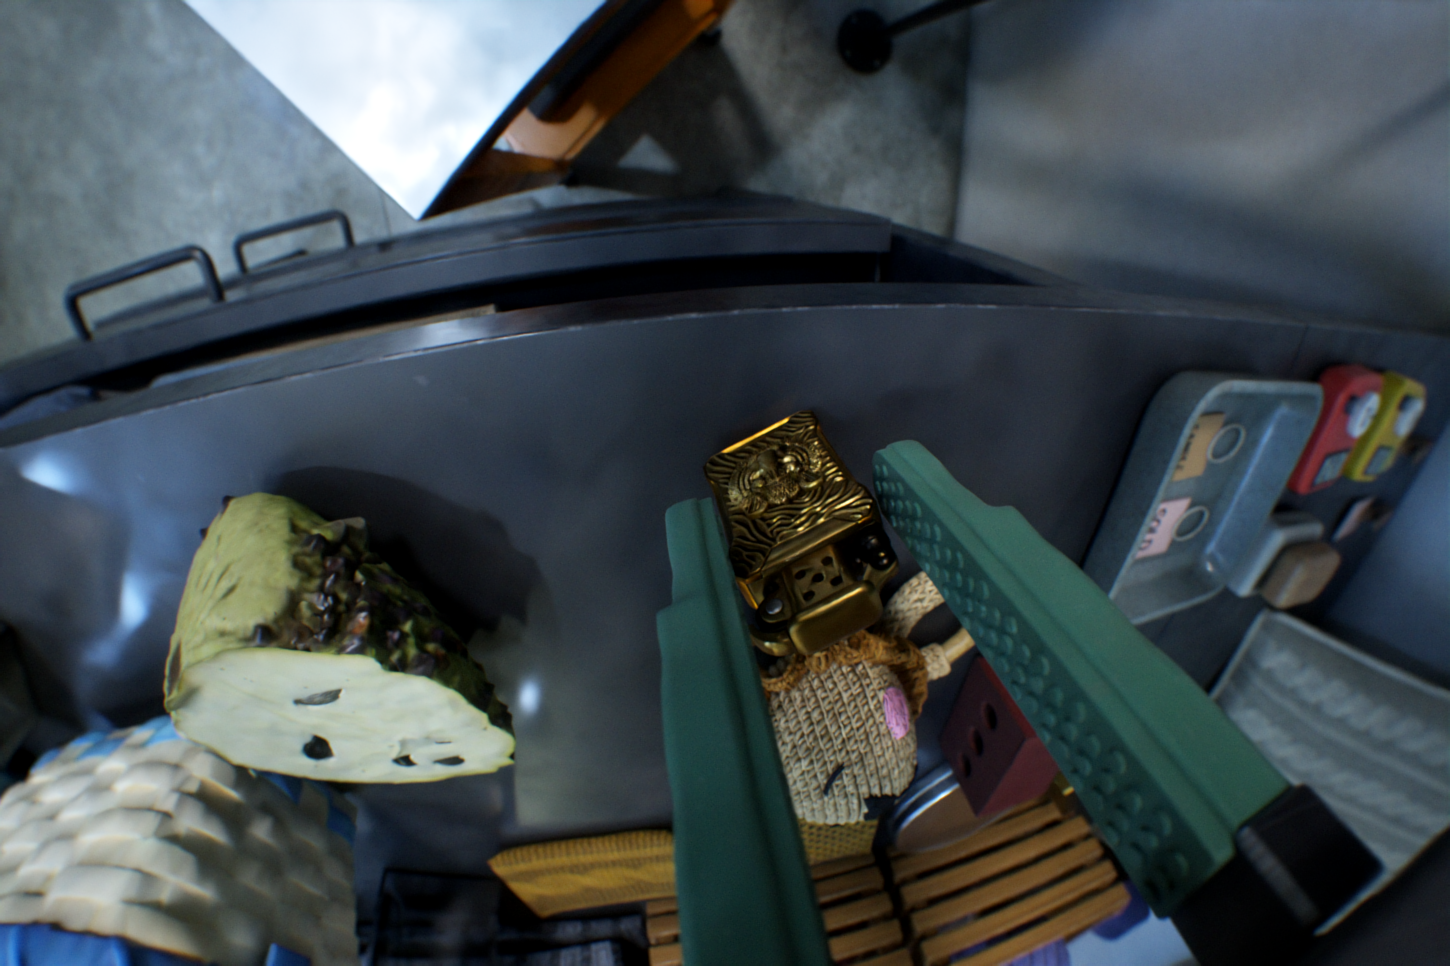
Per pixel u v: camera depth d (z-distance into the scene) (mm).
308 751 126
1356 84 300
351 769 143
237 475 128
